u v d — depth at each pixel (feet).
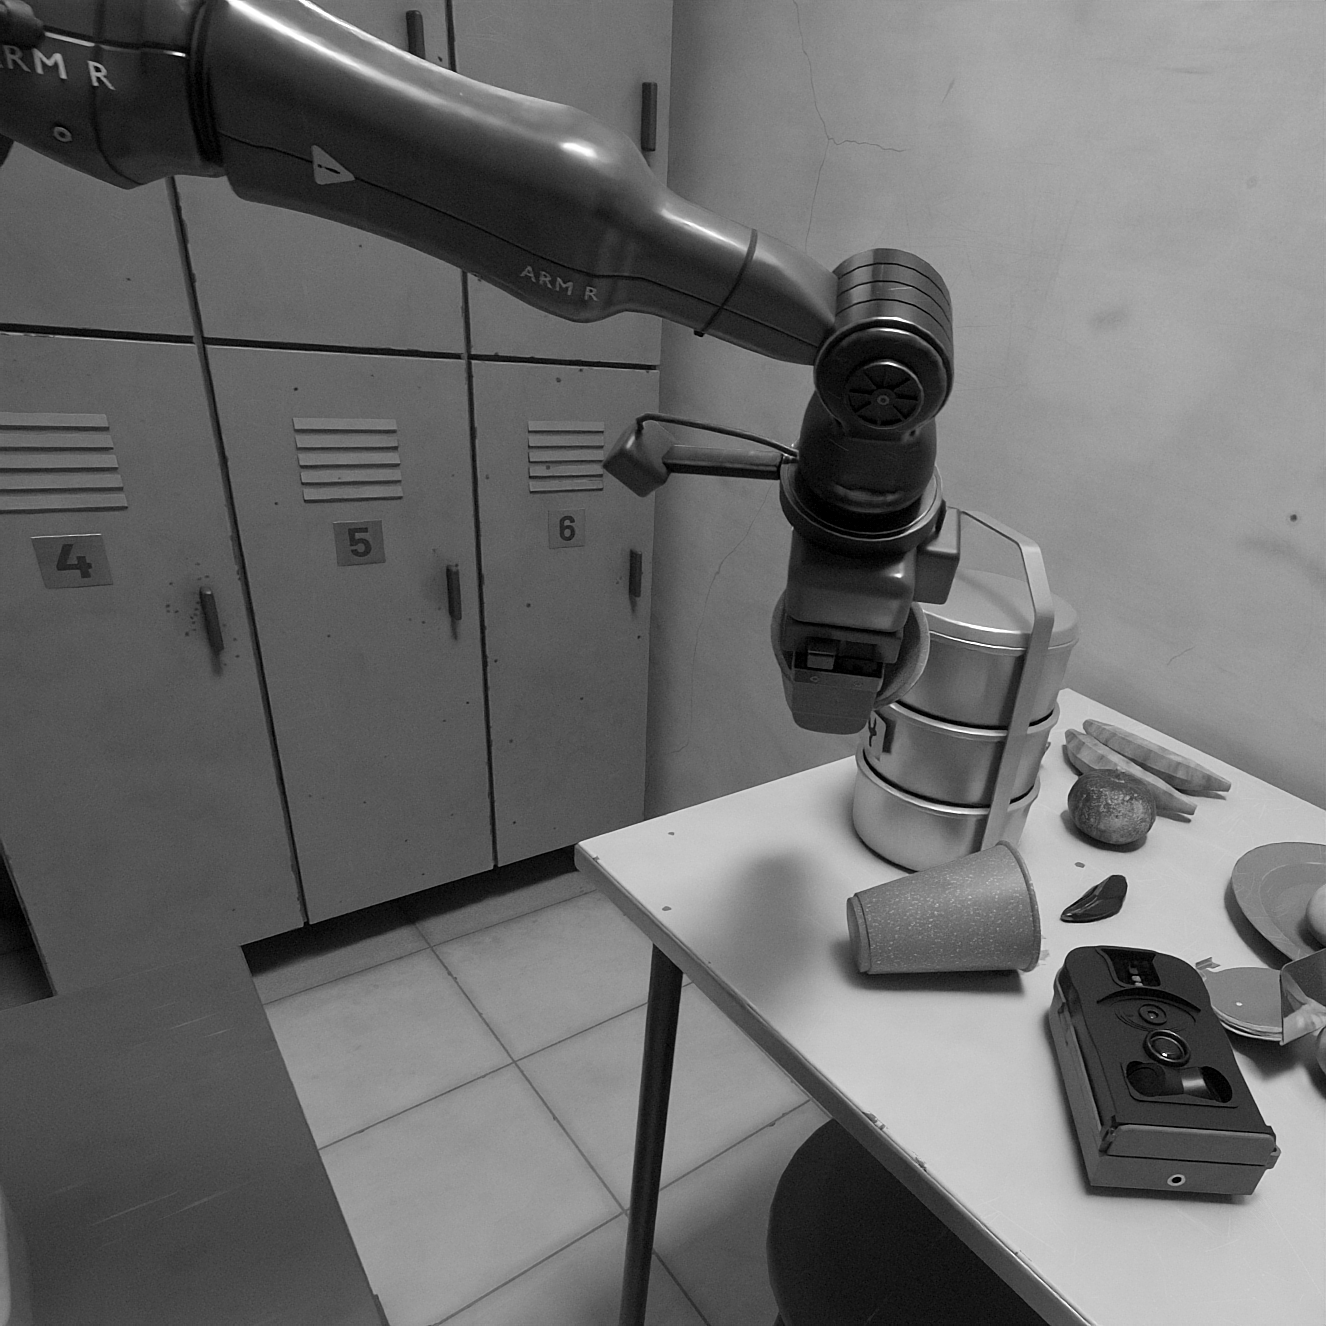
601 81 3.956
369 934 5.210
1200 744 3.254
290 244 3.477
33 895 3.826
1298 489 2.813
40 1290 1.587
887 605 1.289
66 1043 2.024
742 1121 4.488
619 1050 4.758
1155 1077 1.512
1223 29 2.657
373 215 0.911
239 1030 2.125
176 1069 2.009
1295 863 2.459
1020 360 3.406
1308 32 2.510
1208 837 2.609
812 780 2.551
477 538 4.493
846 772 2.620
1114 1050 1.563
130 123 0.818
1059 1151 1.563
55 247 3.063
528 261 0.939
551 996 5.014
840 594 1.273
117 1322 1.561
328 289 3.617
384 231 0.930
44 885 3.838
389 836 4.818
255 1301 1.622
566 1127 4.302
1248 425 2.875
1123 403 3.156
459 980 5.010
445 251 0.943
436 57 3.533
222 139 0.840
